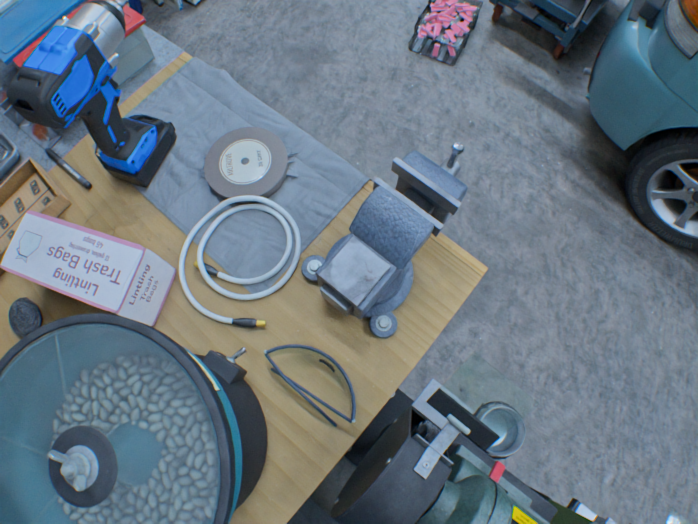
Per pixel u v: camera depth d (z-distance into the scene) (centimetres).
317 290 57.0
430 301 56.5
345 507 39.6
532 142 169.9
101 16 42.0
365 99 176.4
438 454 38.7
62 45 39.1
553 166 166.3
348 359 54.1
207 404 29.8
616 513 123.8
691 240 142.6
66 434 28.9
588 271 151.7
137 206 61.1
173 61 70.5
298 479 49.3
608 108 131.9
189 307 56.2
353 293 46.4
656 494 125.1
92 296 46.0
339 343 54.7
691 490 124.8
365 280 46.9
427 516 41.6
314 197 61.3
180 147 64.3
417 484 37.3
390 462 38.0
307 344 54.7
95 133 50.4
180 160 63.5
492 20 193.7
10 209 60.8
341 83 179.3
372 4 196.3
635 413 134.6
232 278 56.5
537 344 143.1
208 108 66.7
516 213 159.3
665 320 145.3
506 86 179.6
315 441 50.8
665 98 110.8
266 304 56.4
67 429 29.2
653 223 151.5
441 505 41.6
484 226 157.5
